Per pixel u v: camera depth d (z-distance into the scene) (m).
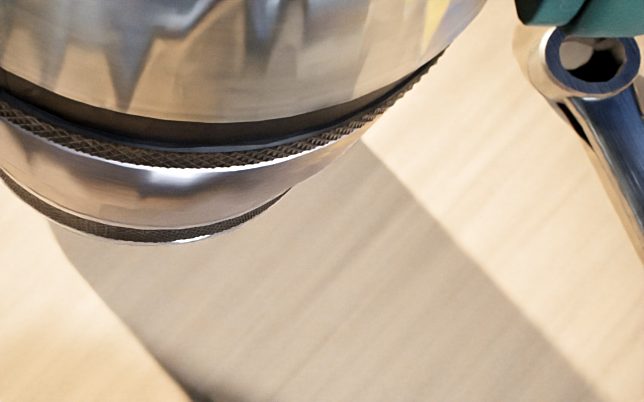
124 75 0.082
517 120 0.181
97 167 0.109
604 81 0.183
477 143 0.180
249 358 0.171
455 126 0.180
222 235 0.173
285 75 0.082
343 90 0.088
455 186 0.179
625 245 0.181
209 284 0.172
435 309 0.176
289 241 0.174
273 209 0.174
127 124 0.093
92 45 0.078
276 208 0.174
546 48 0.176
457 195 0.179
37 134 0.104
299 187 0.175
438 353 0.175
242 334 0.171
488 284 0.177
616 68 0.180
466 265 0.177
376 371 0.173
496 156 0.180
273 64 0.080
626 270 0.181
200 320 0.171
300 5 0.072
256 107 0.087
